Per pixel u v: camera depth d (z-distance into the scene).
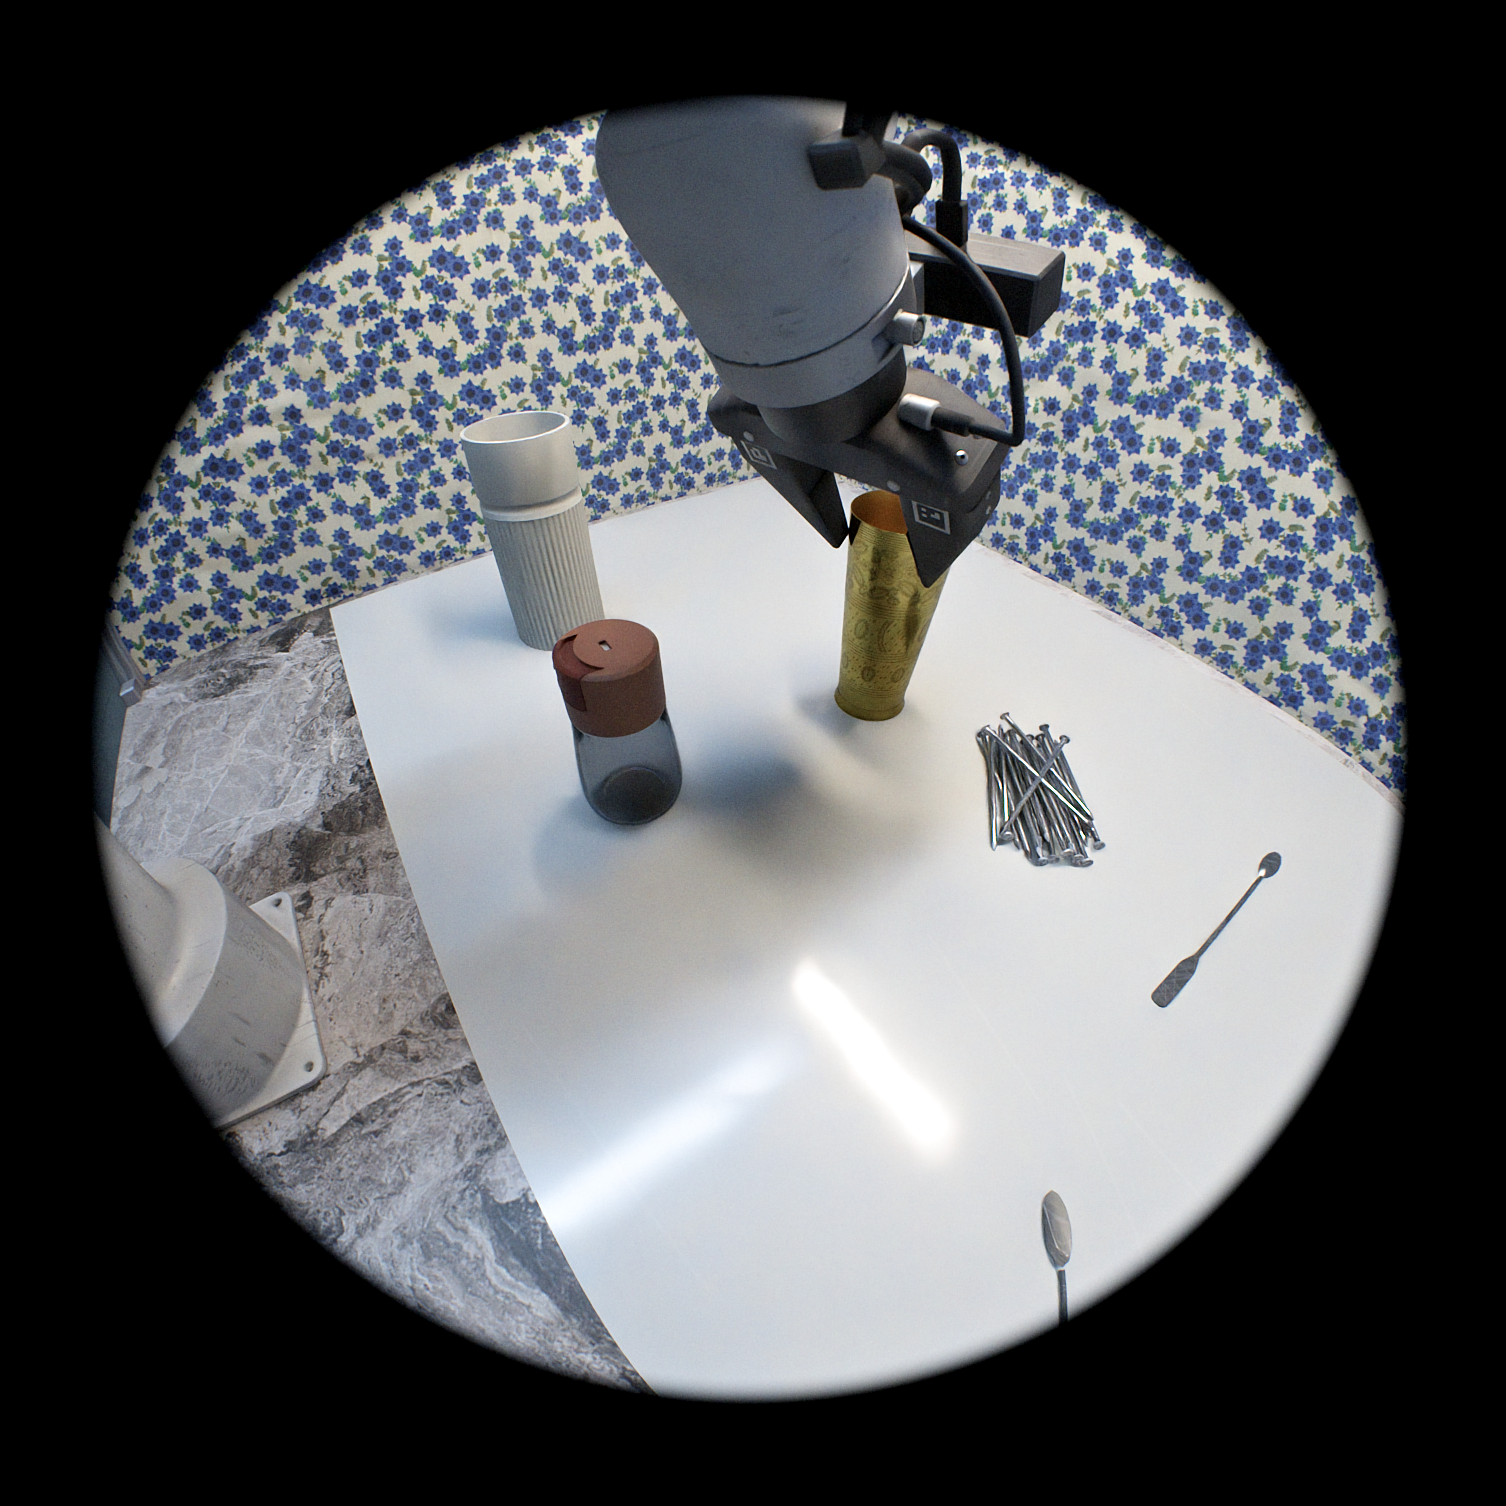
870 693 0.418
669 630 0.520
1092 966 0.299
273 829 0.360
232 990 0.224
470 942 0.307
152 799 0.374
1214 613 0.478
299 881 0.333
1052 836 0.355
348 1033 0.270
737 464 0.764
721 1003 0.287
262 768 0.399
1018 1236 0.212
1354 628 0.380
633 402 0.630
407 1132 0.240
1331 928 0.306
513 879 0.336
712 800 0.380
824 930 0.316
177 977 0.208
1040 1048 0.269
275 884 0.330
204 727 0.431
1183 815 0.373
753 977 0.297
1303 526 0.386
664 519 0.688
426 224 0.409
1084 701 0.457
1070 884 0.336
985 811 0.376
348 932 0.310
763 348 0.169
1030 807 0.373
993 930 0.316
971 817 0.372
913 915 0.323
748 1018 0.282
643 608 0.546
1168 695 0.465
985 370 0.555
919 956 0.305
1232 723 0.441
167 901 0.220
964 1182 0.229
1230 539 0.441
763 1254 0.211
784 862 0.347
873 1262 0.208
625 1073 0.262
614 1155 0.237
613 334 0.570
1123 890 0.332
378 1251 0.201
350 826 0.364
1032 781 0.395
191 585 0.466
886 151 0.115
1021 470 0.576
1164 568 0.500
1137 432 0.465
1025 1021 0.279
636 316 0.571
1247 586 0.445
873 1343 0.186
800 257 0.138
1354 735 0.409
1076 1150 0.235
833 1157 0.238
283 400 0.431
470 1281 0.199
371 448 0.502
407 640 0.509
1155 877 0.338
